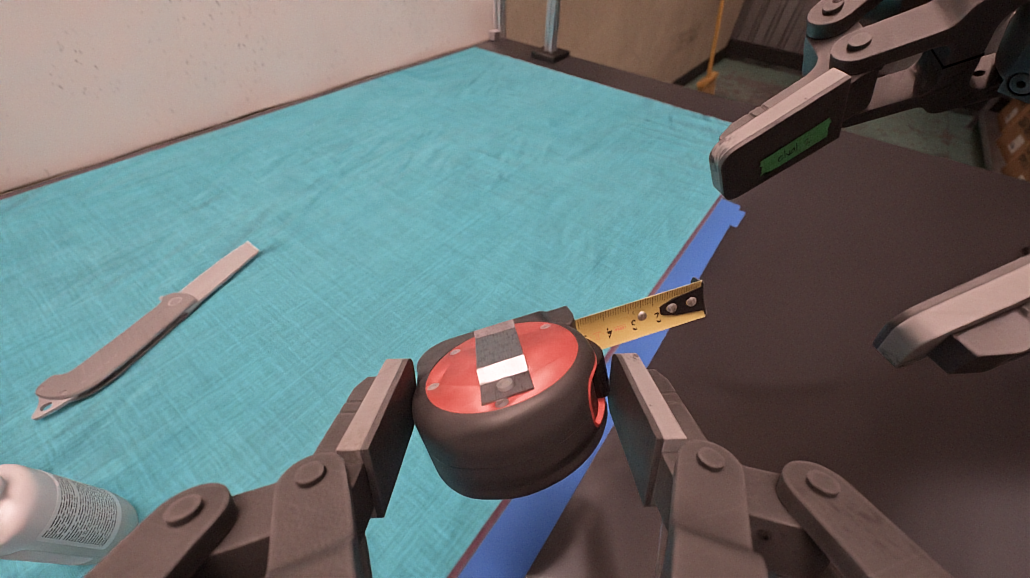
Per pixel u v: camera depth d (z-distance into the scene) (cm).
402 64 69.7
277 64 54.0
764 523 6.7
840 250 38.9
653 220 40.8
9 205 38.2
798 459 24.4
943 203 45.7
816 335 31.3
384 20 63.3
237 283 32.4
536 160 48.4
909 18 9.6
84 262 33.3
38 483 16.2
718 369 28.7
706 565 5.1
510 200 42.3
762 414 26.4
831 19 10.8
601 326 13.9
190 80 47.4
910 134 245.6
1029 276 6.6
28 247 34.3
